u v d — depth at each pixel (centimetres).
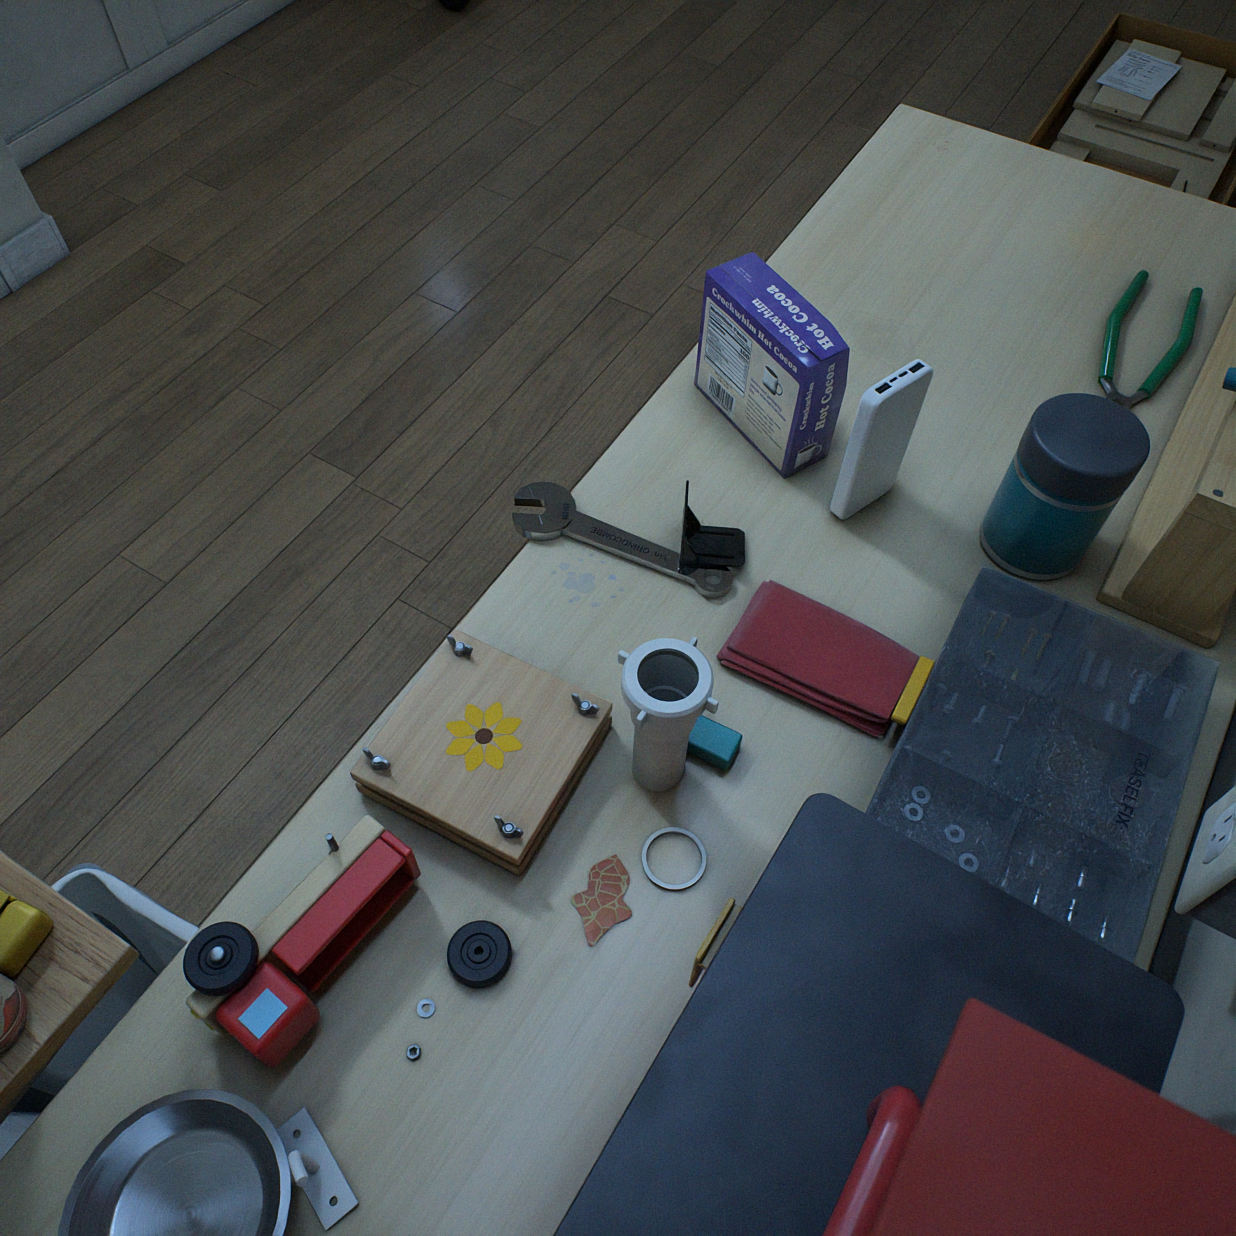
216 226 256.4
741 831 74.3
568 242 254.8
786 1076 48.4
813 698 79.3
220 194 263.6
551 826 74.3
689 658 67.0
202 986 61.4
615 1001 67.7
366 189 265.7
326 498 208.5
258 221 257.8
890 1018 49.9
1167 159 269.0
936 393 99.2
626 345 234.7
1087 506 78.9
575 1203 45.5
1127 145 272.4
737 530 89.3
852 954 51.6
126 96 283.4
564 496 90.2
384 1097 64.4
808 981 50.8
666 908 71.1
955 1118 17.0
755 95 291.7
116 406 222.0
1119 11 318.0
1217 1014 59.6
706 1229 45.0
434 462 214.2
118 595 194.7
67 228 255.0
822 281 108.3
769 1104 47.8
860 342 103.1
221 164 270.6
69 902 69.0
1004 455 94.9
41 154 270.3
